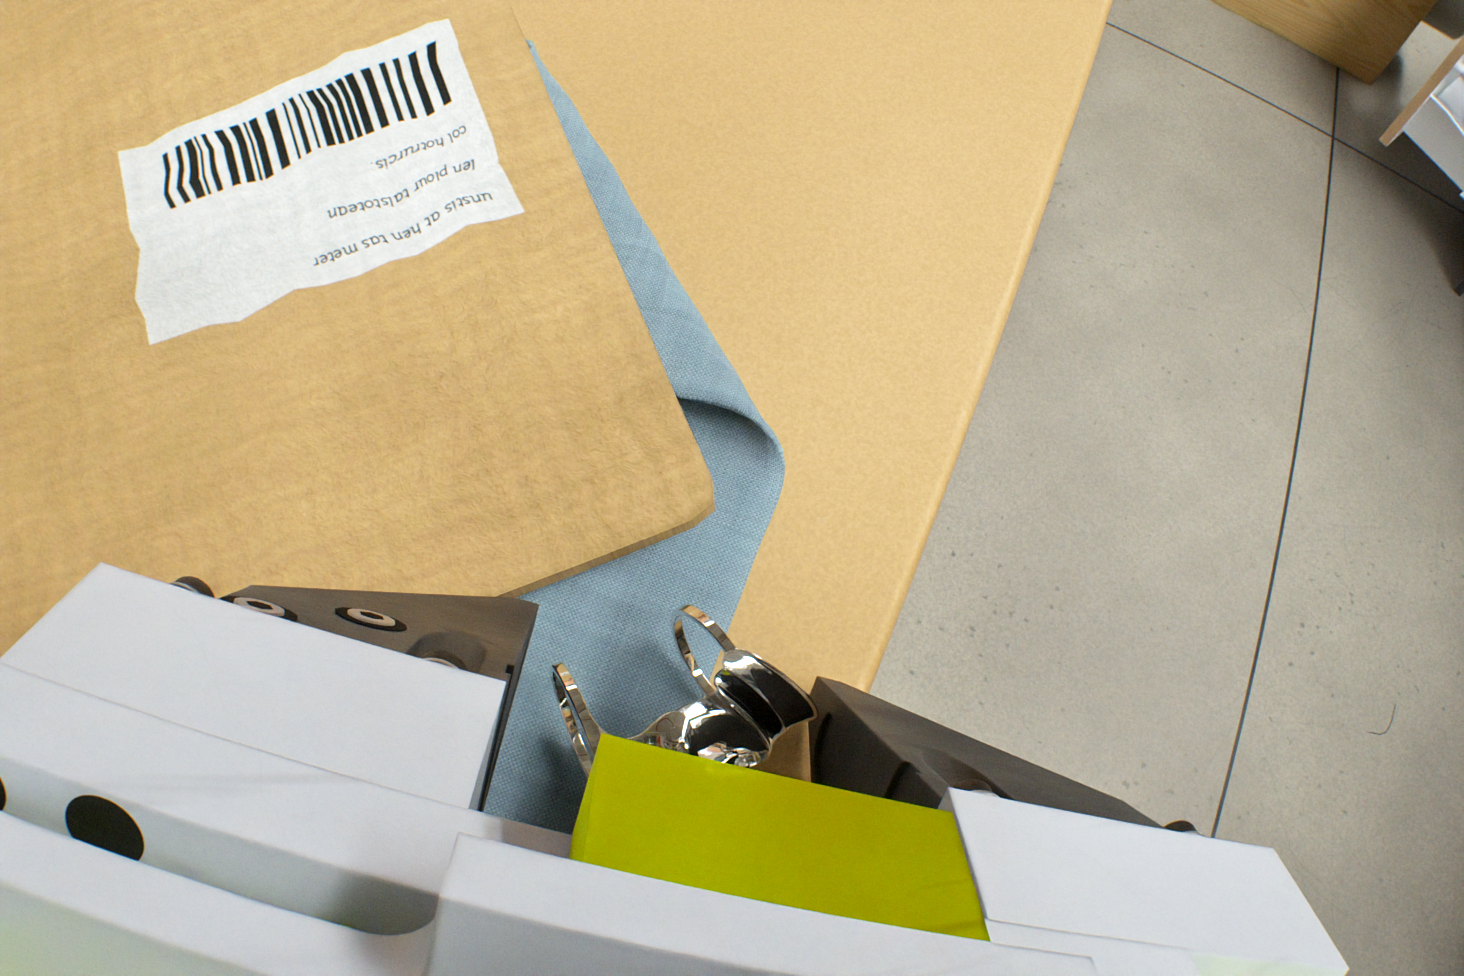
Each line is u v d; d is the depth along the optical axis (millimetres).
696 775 78
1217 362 1339
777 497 190
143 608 91
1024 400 1274
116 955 61
